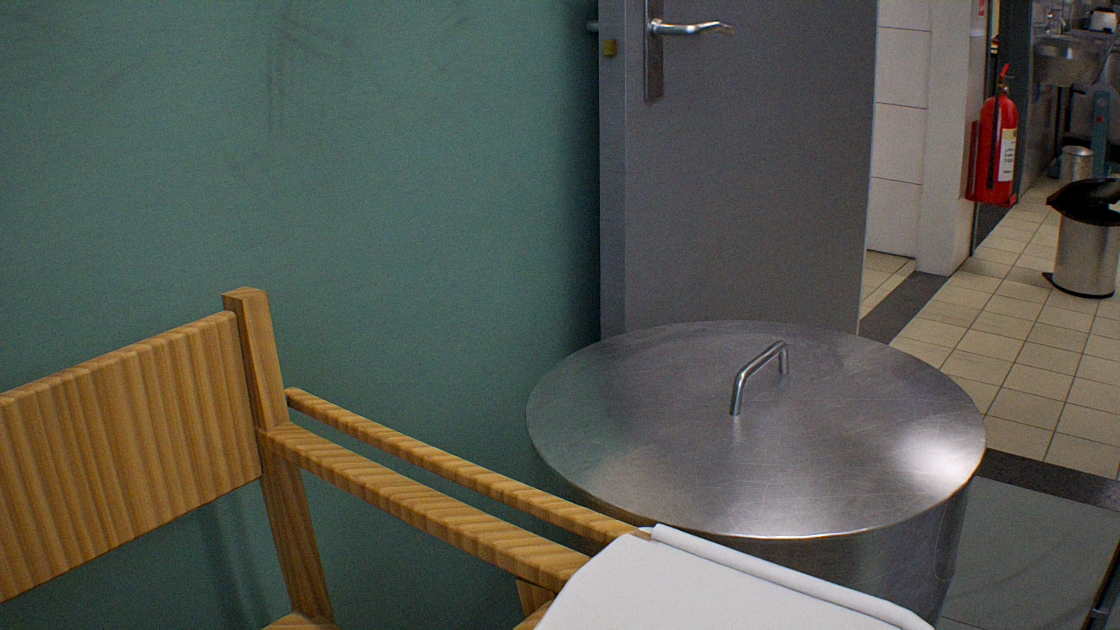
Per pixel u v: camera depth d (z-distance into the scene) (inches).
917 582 26.62
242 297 27.18
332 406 28.53
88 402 23.38
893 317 116.21
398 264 40.63
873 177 139.50
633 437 28.97
